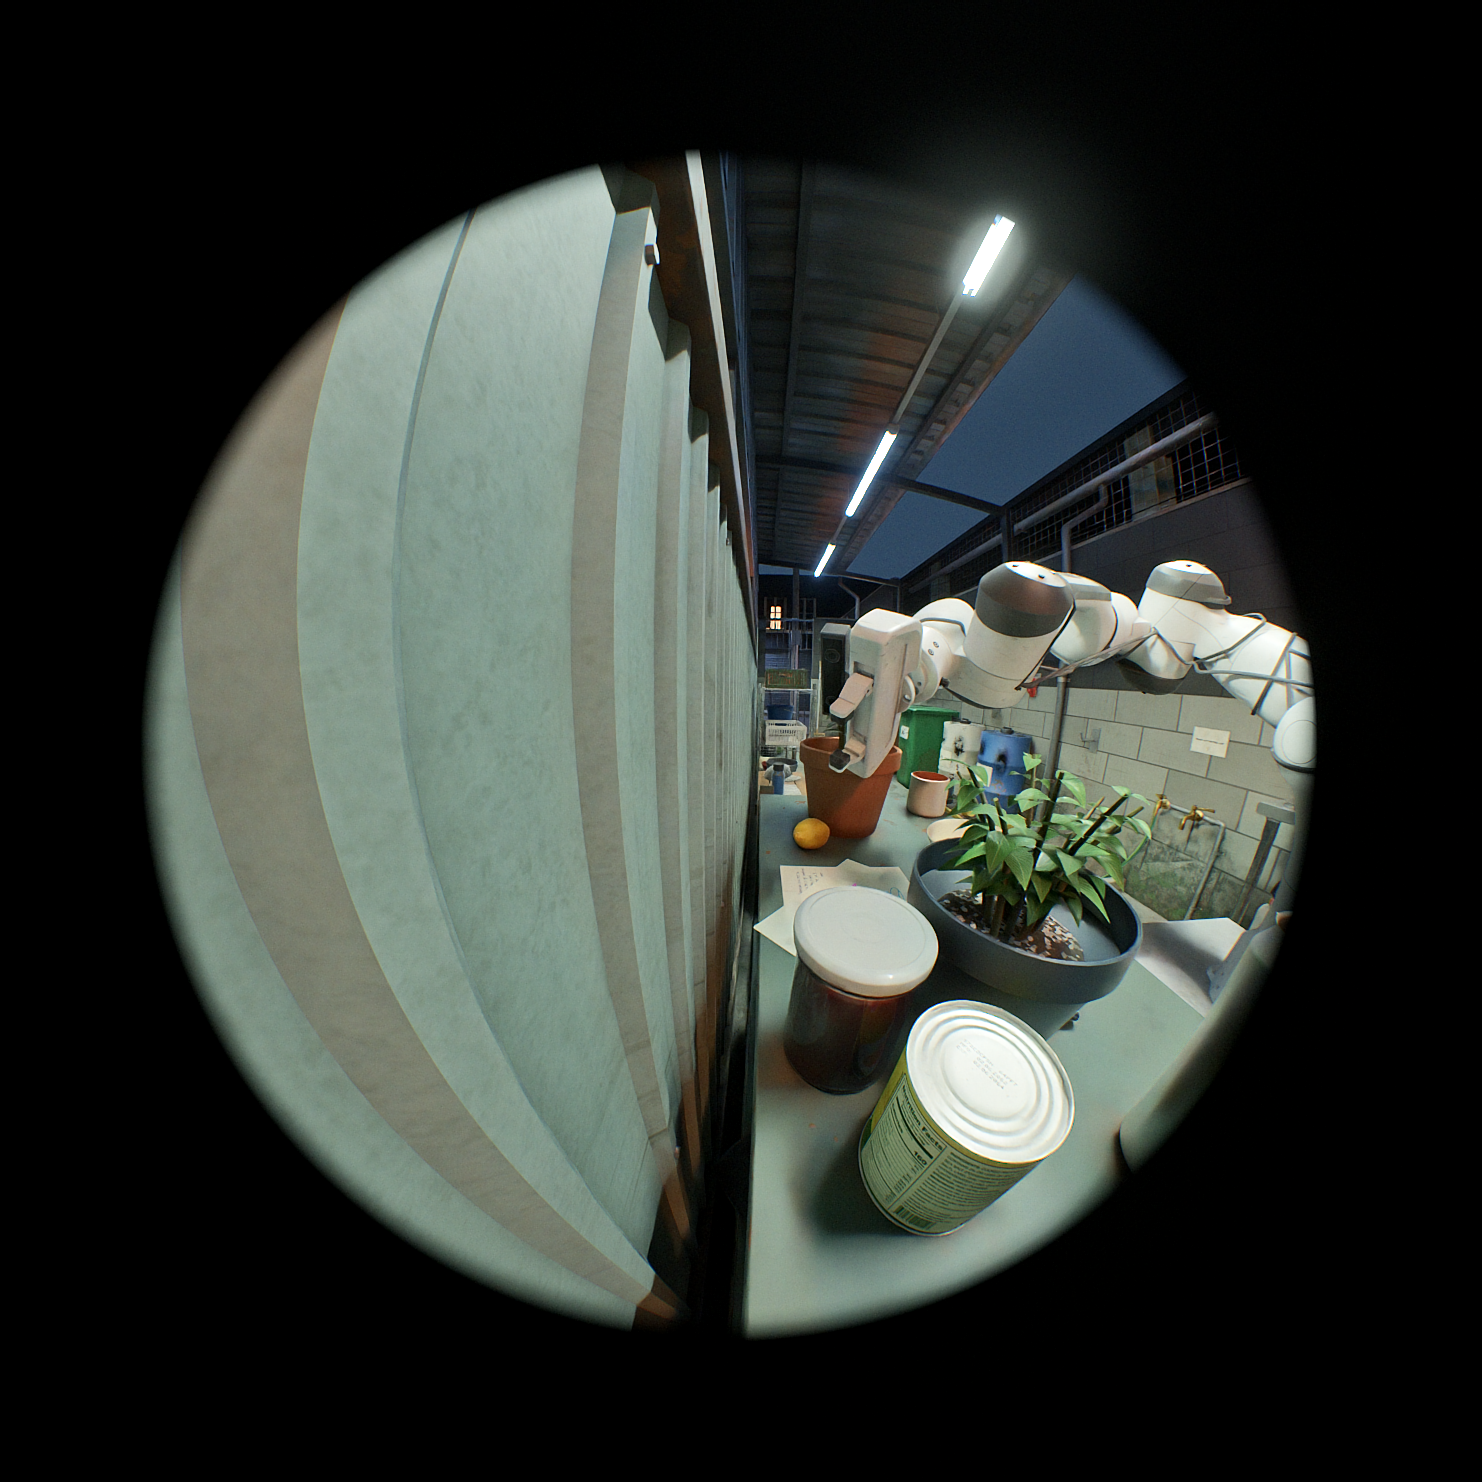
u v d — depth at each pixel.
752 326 1.227
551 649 0.091
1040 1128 0.066
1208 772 0.874
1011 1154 0.061
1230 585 0.709
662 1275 0.150
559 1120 0.078
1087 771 1.630
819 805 0.543
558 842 0.098
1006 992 0.131
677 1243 0.212
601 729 0.112
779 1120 0.145
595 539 0.099
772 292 1.011
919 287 0.828
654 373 0.139
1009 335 0.895
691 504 0.252
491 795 0.069
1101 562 1.410
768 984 0.254
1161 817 1.104
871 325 1.108
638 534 0.151
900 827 0.569
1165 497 1.354
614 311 0.079
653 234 0.078
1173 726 1.061
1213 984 0.187
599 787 0.115
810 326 1.178
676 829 0.217
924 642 0.334
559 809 0.099
